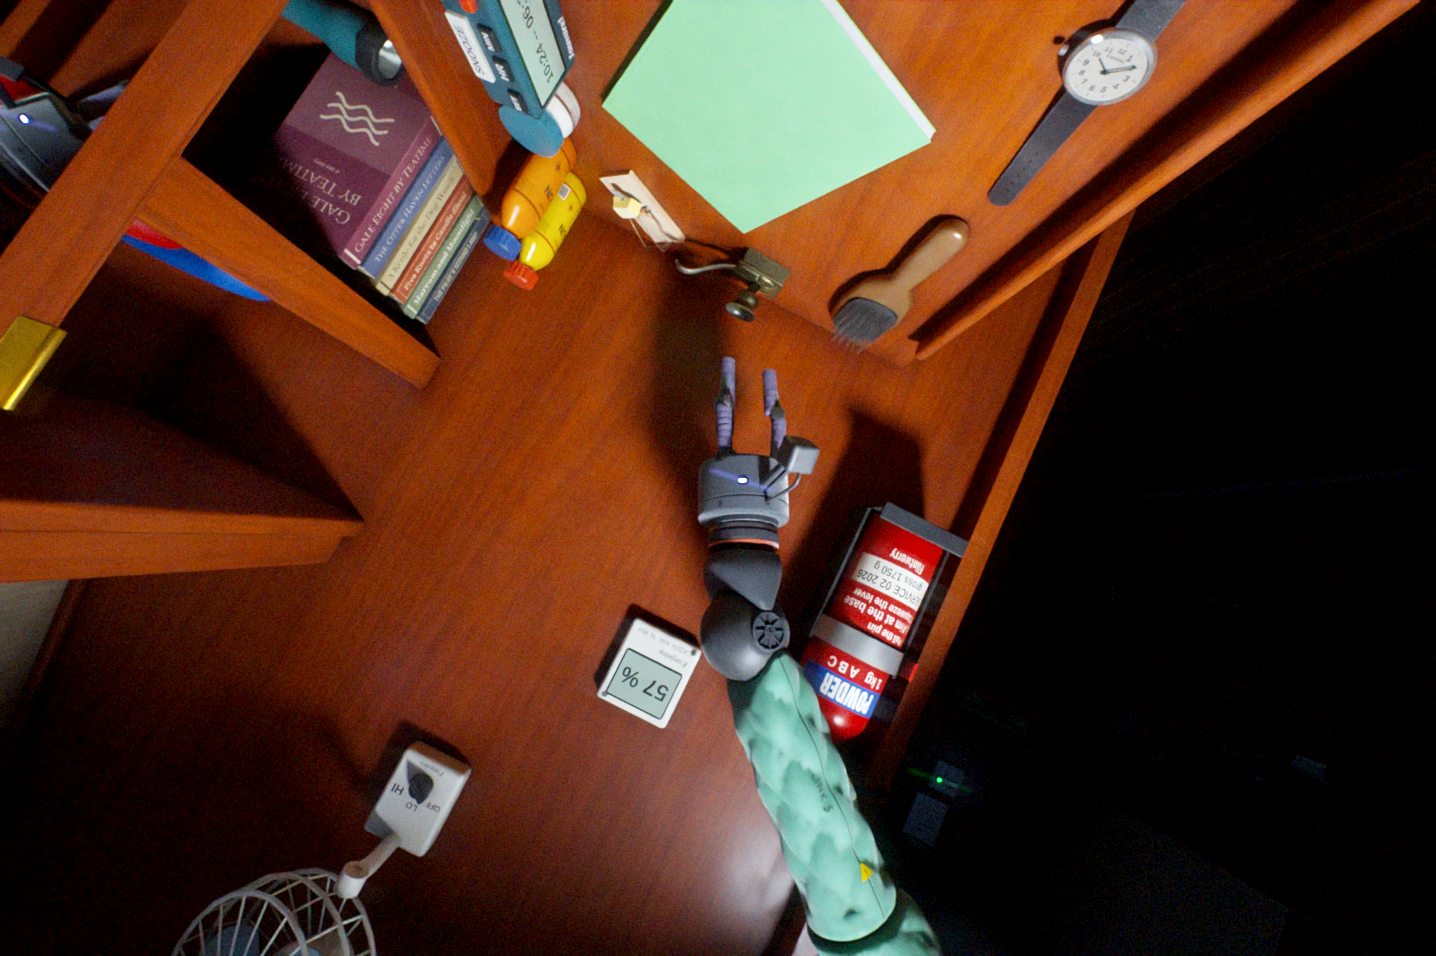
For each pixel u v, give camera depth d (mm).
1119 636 2267
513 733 624
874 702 568
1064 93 307
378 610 631
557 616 642
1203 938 1860
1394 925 1195
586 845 615
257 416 649
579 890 609
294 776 606
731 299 700
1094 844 2377
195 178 326
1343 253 1134
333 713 616
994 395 705
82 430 464
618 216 679
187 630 617
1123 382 1841
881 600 567
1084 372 1888
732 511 480
